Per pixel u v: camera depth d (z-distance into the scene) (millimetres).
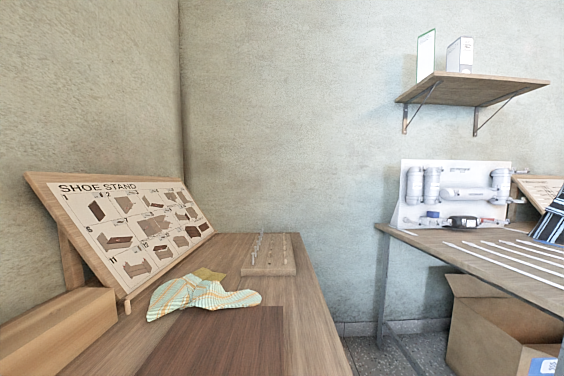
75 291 250
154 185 546
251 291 342
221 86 778
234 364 193
